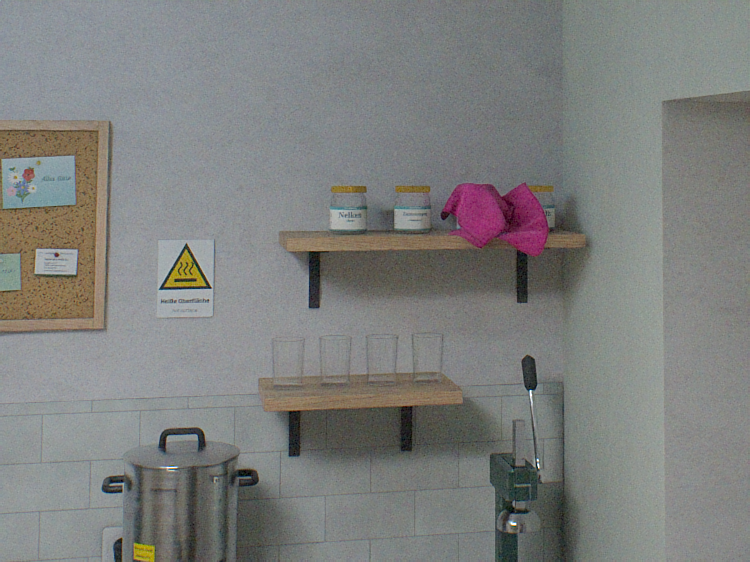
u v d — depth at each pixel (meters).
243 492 2.770
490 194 2.752
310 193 2.857
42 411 2.691
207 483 2.476
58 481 2.688
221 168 2.818
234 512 2.541
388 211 2.893
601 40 2.726
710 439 2.343
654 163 2.399
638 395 2.461
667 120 2.369
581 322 2.827
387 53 2.919
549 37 3.008
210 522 2.475
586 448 2.775
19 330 2.685
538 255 2.964
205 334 2.785
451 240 2.677
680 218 2.361
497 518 2.752
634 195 2.504
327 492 2.809
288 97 2.862
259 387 2.747
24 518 2.668
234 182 2.822
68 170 2.734
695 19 2.216
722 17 2.103
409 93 2.923
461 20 2.963
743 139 2.400
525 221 2.799
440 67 2.944
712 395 2.350
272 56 2.860
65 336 2.720
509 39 2.985
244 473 2.620
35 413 2.687
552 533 2.915
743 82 2.018
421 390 2.655
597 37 2.753
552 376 2.950
